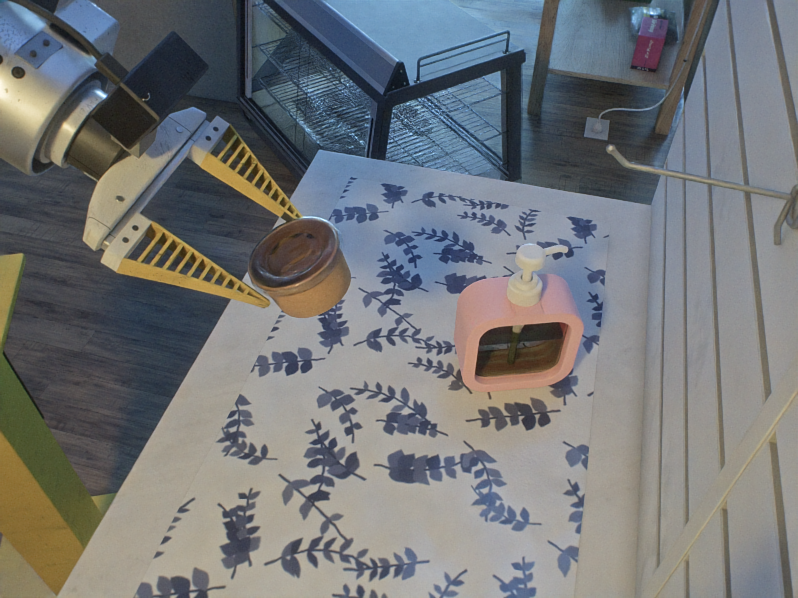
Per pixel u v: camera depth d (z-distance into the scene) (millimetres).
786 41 507
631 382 790
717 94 705
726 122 642
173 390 1877
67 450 1752
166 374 1912
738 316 491
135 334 2005
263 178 594
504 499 691
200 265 532
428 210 985
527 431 745
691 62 2484
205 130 573
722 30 744
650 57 2582
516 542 663
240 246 2255
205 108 2786
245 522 673
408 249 931
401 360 804
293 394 773
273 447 728
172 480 703
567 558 652
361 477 705
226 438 735
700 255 640
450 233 952
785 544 352
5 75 470
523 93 2887
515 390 780
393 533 666
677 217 786
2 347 861
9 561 1550
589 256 926
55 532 1180
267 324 842
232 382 784
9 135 483
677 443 588
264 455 722
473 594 630
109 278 2153
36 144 486
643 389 784
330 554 652
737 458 432
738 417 449
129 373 1913
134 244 502
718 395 506
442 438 736
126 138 470
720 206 603
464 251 929
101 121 466
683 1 3185
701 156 722
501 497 693
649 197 2444
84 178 2480
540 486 702
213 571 641
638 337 835
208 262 527
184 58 475
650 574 591
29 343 1979
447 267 908
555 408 765
